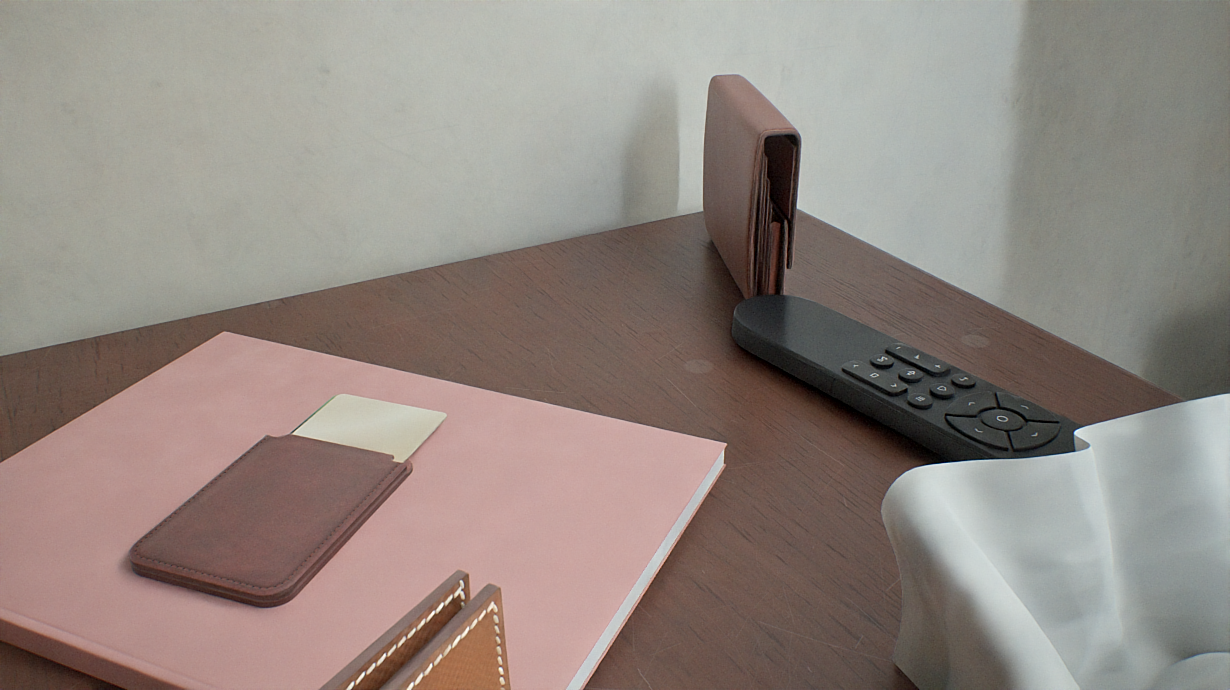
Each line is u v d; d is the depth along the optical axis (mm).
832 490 382
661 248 581
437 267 560
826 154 718
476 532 347
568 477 374
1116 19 801
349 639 304
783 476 390
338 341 487
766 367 463
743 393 443
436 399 421
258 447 381
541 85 599
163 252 537
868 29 694
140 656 299
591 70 611
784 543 356
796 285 537
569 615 312
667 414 429
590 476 374
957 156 778
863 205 752
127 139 508
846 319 470
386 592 321
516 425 404
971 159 786
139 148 513
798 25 666
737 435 415
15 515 356
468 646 186
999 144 794
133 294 538
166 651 300
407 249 600
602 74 615
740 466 396
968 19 731
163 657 298
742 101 504
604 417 409
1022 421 393
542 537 344
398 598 319
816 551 352
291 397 424
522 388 448
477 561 334
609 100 624
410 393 426
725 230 529
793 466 396
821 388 433
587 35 601
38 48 476
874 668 306
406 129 572
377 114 561
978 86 760
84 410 435
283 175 550
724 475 391
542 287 537
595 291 532
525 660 296
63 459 386
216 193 538
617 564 332
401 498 363
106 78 494
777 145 494
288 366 446
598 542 342
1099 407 431
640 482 371
